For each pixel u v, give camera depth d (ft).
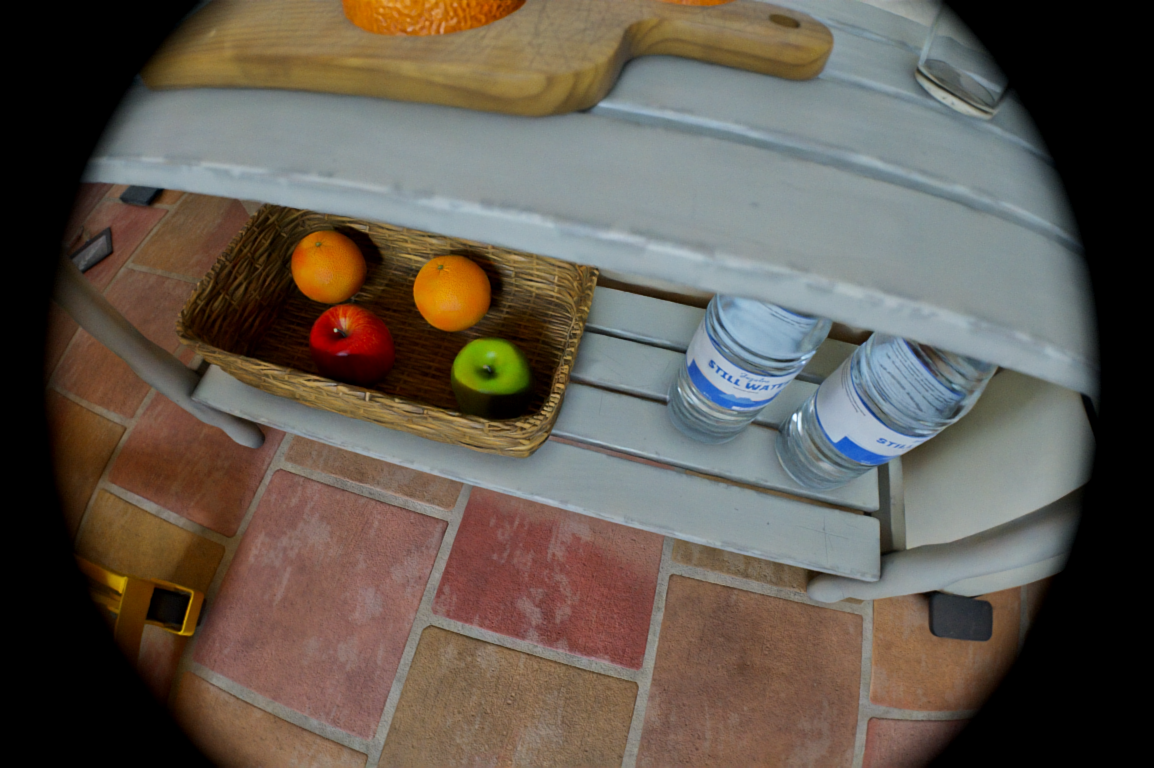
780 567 1.753
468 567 1.719
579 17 0.518
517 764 1.407
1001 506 1.210
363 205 0.450
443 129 0.478
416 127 0.479
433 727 1.450
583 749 1.438
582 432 1.440
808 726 1.475
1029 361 0.391
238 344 1.439
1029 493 1.110
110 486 1.778
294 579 1.661
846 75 0.595
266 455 1.895
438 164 0.448
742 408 1.181
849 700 1.515
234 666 1.491
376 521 1.786
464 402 1.275
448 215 0.435
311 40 0.484
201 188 0.480
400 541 1.754
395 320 1.587
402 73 0.468
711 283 0.427
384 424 1.344
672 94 0.530
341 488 1.848
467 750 1.421
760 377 1.039
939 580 1.063
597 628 1.632
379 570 1.697
